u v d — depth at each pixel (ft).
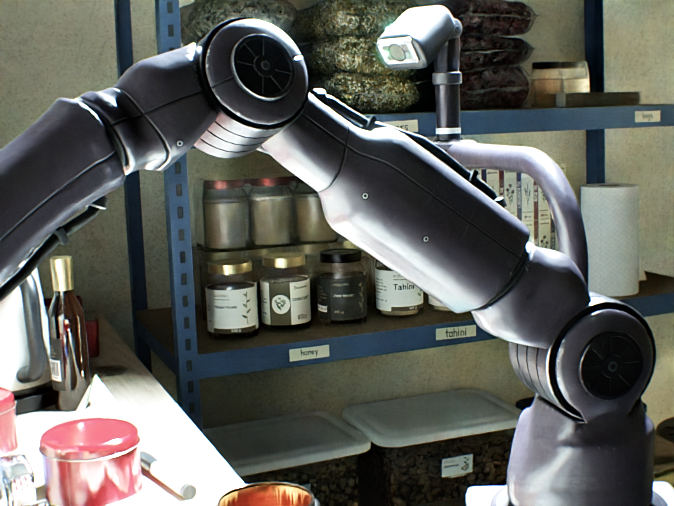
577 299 2.121
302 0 7.129
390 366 7.729
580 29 8.039
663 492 2.543
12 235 1.611
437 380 7.902
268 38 1.878
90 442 3.360
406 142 2.028
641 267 7.385
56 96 6.564
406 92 6.171
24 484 3.107
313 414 6.966
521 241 2.112
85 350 4.494
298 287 6.060
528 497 2.207
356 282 6.148
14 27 6.411
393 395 7.768
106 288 6.836
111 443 3.341
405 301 6.343
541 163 3.022
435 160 2.062
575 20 8.011
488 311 2.126
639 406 2.201
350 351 5.960
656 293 6.830
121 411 4.241
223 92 1.823
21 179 1.615
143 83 1.778
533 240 7.781
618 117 6.502
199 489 3.498
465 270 2.038
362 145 2.001
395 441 6.358
